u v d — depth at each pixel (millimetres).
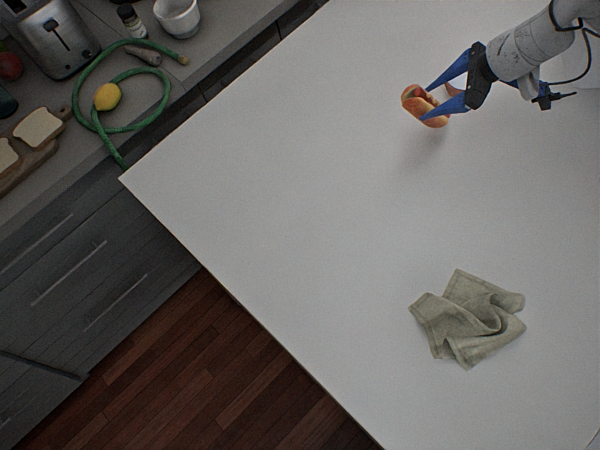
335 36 1253
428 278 907
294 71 1219
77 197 1278
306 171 1070
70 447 1756
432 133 1059
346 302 913
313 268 958
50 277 1376
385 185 1018
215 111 1202
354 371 852
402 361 846
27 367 1502
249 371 1772
